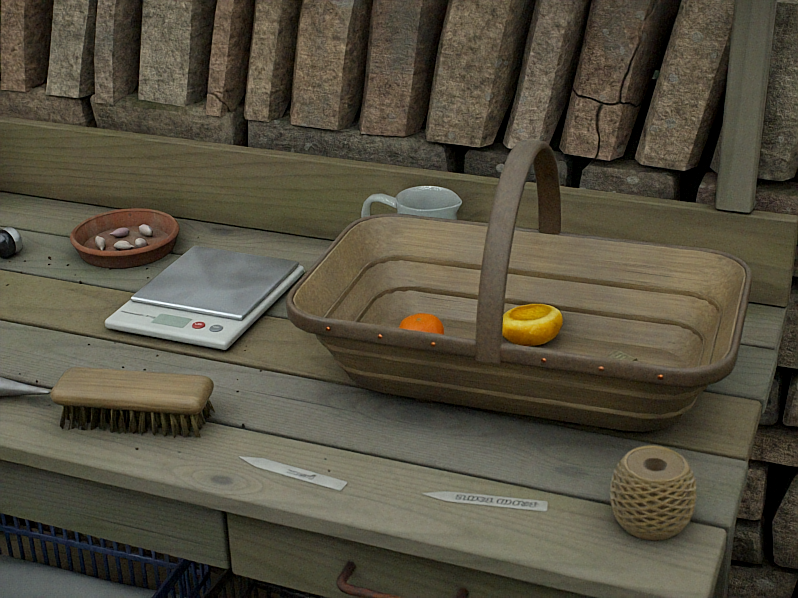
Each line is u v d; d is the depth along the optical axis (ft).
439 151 5.732
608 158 5.432
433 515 4.111
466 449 4.437
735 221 5.185
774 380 5.618
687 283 4.822
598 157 5.451
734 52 4.886
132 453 4.460
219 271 5.525
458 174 5.598
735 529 5.997
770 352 4.972
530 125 5.529
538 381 4.310
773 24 4.815
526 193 5.474
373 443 4.483
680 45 5.099
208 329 5.117
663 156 5.330
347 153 5.870
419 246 5.126
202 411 4.691
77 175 6.330
